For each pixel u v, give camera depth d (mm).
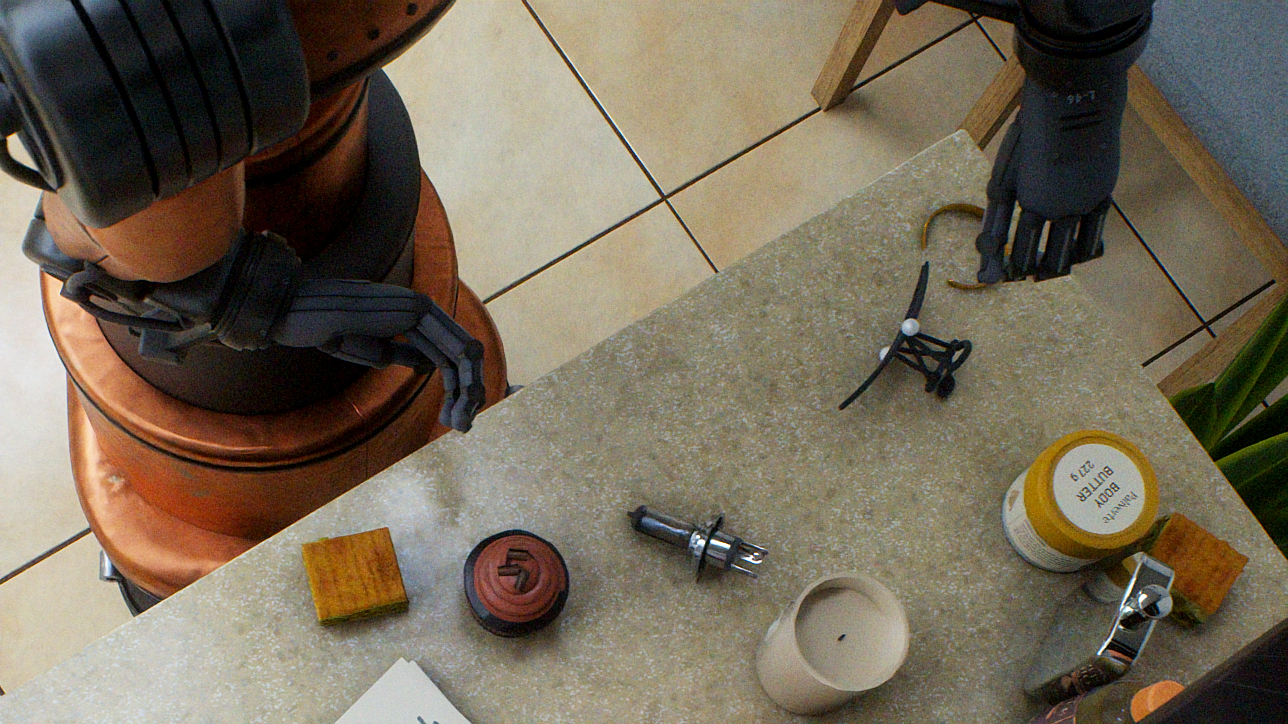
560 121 2027
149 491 1568
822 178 2042
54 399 1895
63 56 469
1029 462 1003
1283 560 1005
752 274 1013
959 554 987
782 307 1010
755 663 961
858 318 1013
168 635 934
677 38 2065
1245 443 1358
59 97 472
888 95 2075
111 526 1604
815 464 991
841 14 2093
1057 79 758
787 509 983
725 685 957
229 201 584
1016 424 1008
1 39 470
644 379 992
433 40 2034
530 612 906
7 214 1937
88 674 925
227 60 489
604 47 2053
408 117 1273
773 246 1018
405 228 1257
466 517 964
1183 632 989
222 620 938
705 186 2026
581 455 979
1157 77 1584
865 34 1904
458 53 2034
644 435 985
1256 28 1572
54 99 472
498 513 966
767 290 1012
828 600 903
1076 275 2046
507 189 2001
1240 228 1633
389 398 1406
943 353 983
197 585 941
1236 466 1275
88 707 921
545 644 952
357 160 1184
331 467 1450
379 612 938
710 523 937
